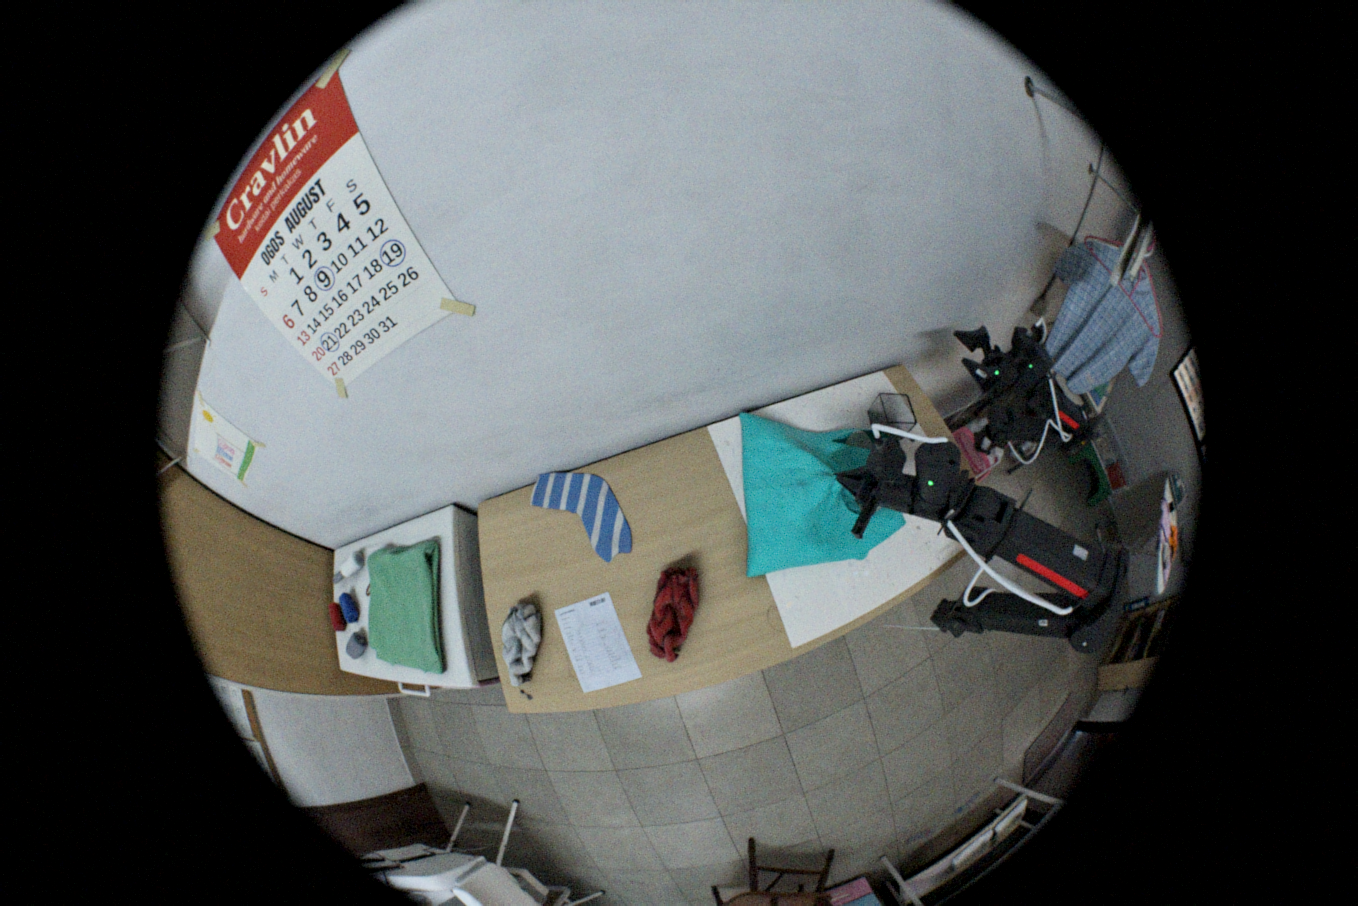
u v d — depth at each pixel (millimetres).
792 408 687
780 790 796
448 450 506
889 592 479
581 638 519
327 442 340
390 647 465
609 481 664
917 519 530
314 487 399
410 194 160
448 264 248
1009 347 894
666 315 425
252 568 244
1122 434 635
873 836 483
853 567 515
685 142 219
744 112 193
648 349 472
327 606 519
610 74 135
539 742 1005
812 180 275
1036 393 336
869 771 748
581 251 303
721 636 497
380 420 374
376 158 104
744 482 552
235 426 155
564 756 969
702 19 87
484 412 464
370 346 269
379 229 167
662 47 116
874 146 224
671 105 178
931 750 701
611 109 170
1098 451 825
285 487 341
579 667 492
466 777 840
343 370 267
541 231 265
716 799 814
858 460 571
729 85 163
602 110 169
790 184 279
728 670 466
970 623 316
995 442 492
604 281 348
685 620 482
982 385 396
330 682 365
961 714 749
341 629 476
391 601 516
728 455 655
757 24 90
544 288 327
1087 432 287
